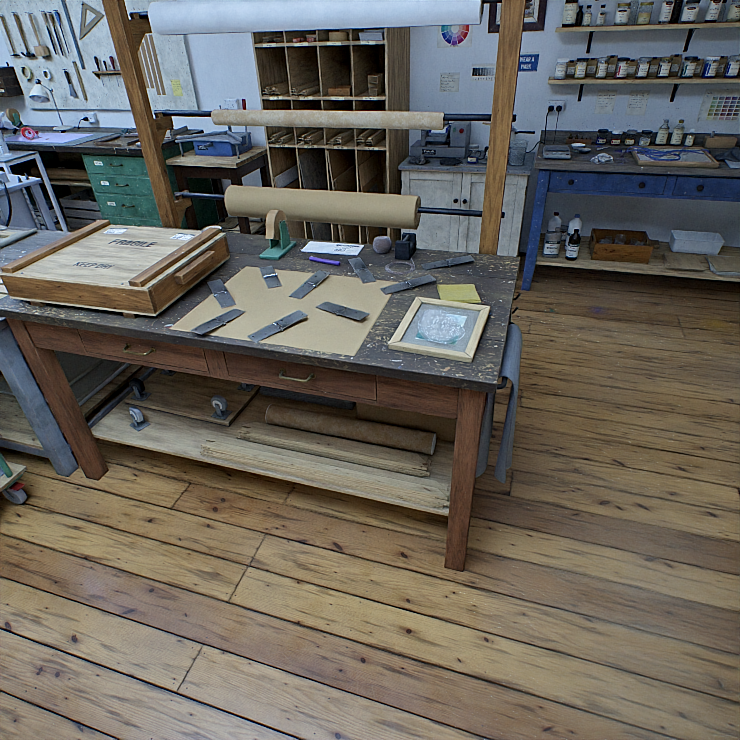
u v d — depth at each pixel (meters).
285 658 1.630
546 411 2.578
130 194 4.142
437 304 1.639
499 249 3.703
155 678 1.594
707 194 3.021
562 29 3.143
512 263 1.936
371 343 1.502
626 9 3.023
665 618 1.693
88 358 2.715
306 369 1.544
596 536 1.964
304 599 1.793
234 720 1.491
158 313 1.657
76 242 1.945
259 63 3.462
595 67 3.320
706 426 2.447
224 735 1.461
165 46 4.119
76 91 4.580
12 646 1.692
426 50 3.617
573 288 3.684
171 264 1.718
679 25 2.969
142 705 1.533
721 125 3.348
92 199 4.852
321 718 1.488
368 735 1.449
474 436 1.480
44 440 2.195
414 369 1.386
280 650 1.651
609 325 3.245
